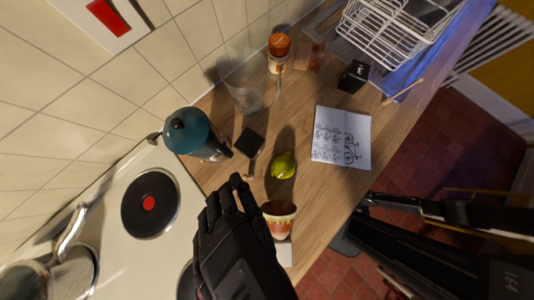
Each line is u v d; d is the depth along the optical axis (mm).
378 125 388
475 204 352
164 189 342
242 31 364
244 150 307
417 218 1123
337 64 448
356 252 861
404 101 408
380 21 506
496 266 245
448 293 373
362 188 344
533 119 1183
